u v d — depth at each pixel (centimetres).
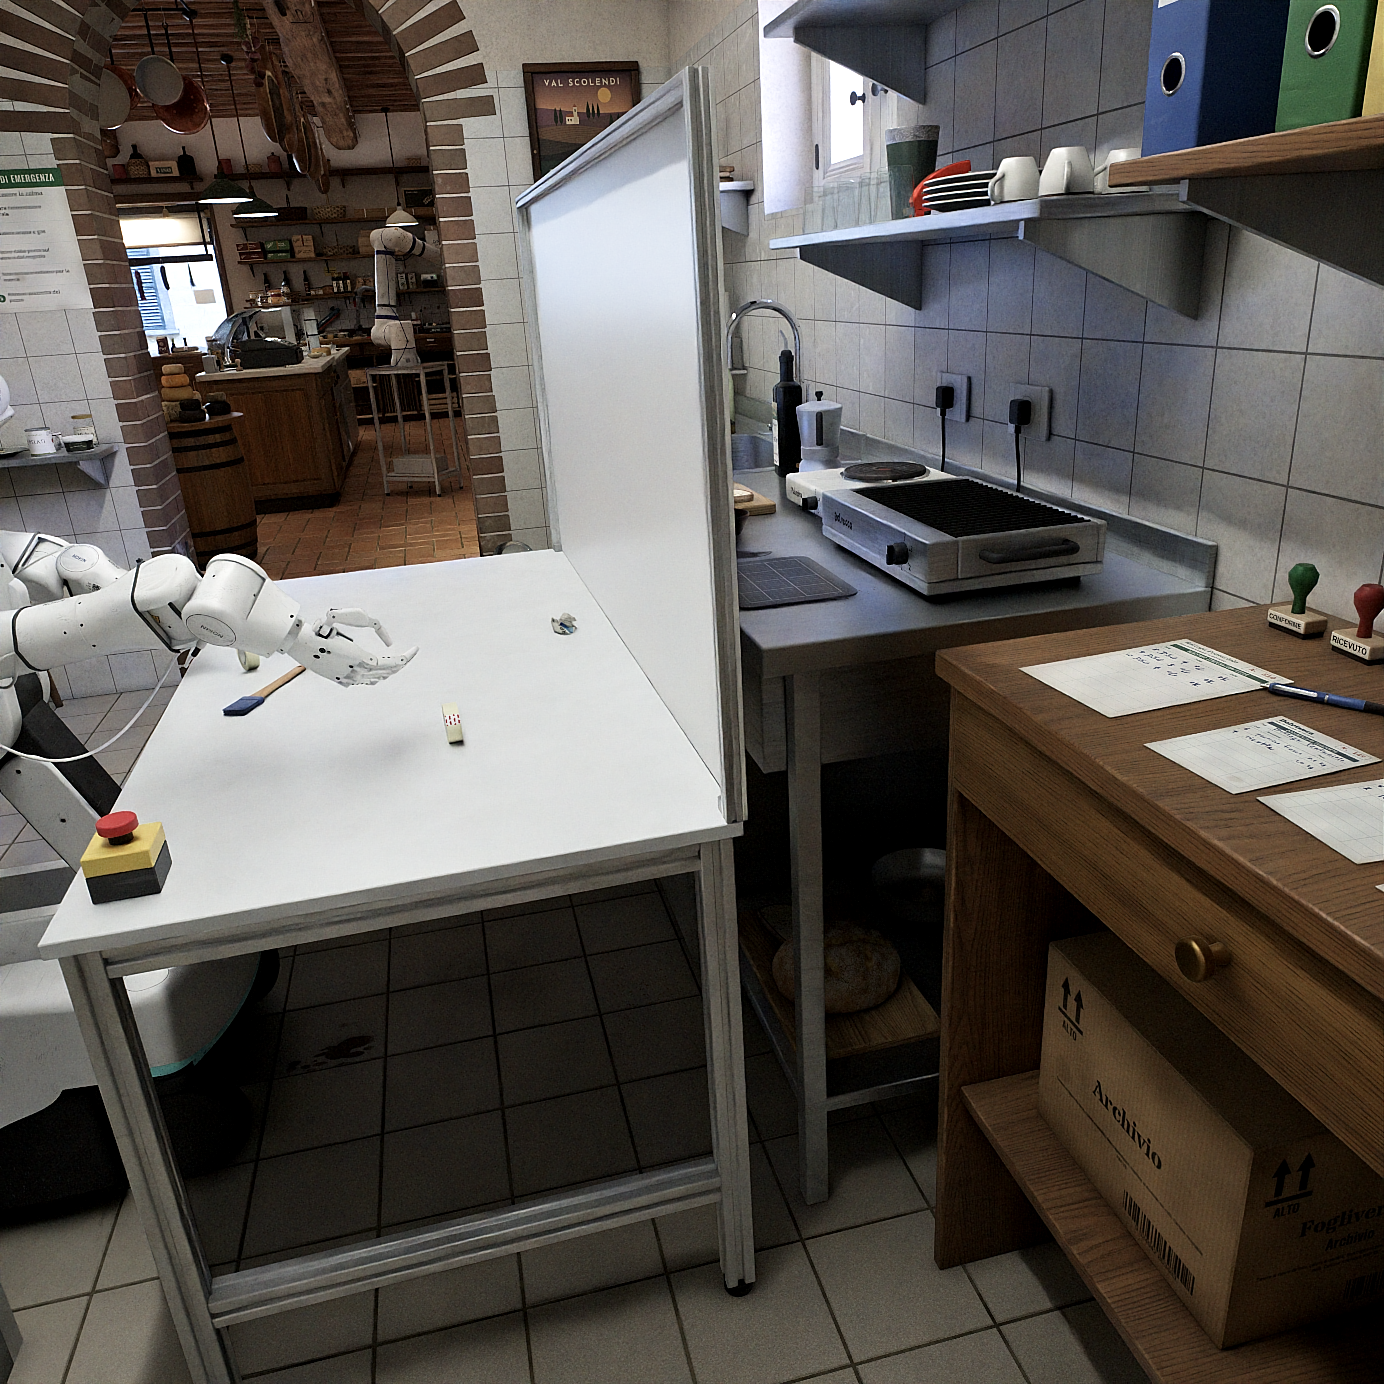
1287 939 74.5
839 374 261.4
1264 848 77.1
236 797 137.5
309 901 113.5
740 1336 144.9
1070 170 125.4
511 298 389.3
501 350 394.5
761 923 198.6
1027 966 136.9
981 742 115.7
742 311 264.6
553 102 370.5
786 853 212.6
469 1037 206.2
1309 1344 105.5
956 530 146.0
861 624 137.0
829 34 193.6
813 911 146.1
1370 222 104.2
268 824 129.9
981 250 188.6
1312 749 91.2
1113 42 147.1
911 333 220.0
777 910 199.9
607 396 168.1
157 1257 124.7
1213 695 103.4
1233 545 138.0
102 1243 165.7
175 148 1117.4
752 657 135.5
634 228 133.5
